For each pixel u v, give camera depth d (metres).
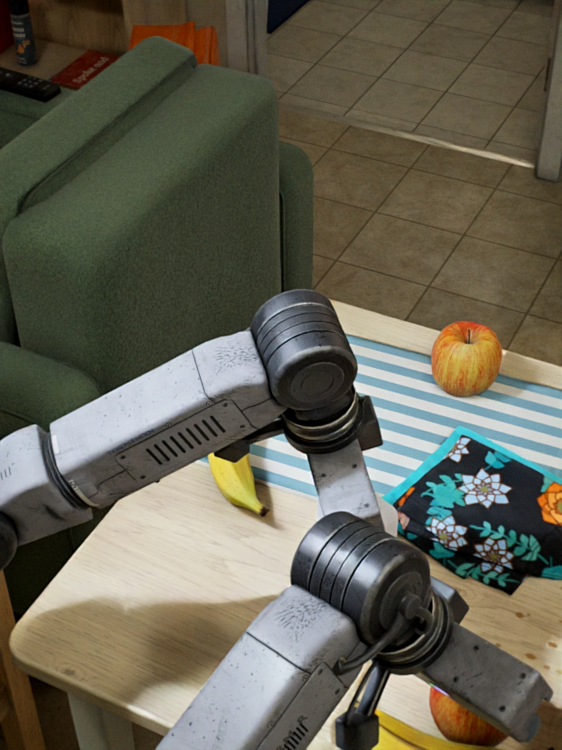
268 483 1.224
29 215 1.535
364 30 3.730
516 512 1.169
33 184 1.539
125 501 1.209
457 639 0.848
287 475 1.232
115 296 1.554
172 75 1.783
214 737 0.736
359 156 3.156
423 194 3.013
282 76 3.502
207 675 1.051
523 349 2.549
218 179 1.723
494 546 1.141
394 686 1.040
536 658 1.061
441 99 3.388
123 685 1.043
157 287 1.644
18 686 1.674
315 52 3.618
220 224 1.775
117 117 1.681
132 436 0.912
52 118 1.630
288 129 3.267
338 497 0.949
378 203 2.984
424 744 0.958
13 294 1.579
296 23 3.772
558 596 1.113
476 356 1.277
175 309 1.713
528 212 2.948
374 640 0.775
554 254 2.812
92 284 1.515
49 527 0.959
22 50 3.352
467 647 0.842
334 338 0.898
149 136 1.683
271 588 1.123
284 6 3.852
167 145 1.664
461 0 3.893
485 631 1.084
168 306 1.689
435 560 1.147
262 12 3.228
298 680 0.742
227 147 1.721
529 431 1.279
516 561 1.133
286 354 0.890
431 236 2.872
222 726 0.738
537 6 3.854
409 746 0.955
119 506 1.204
